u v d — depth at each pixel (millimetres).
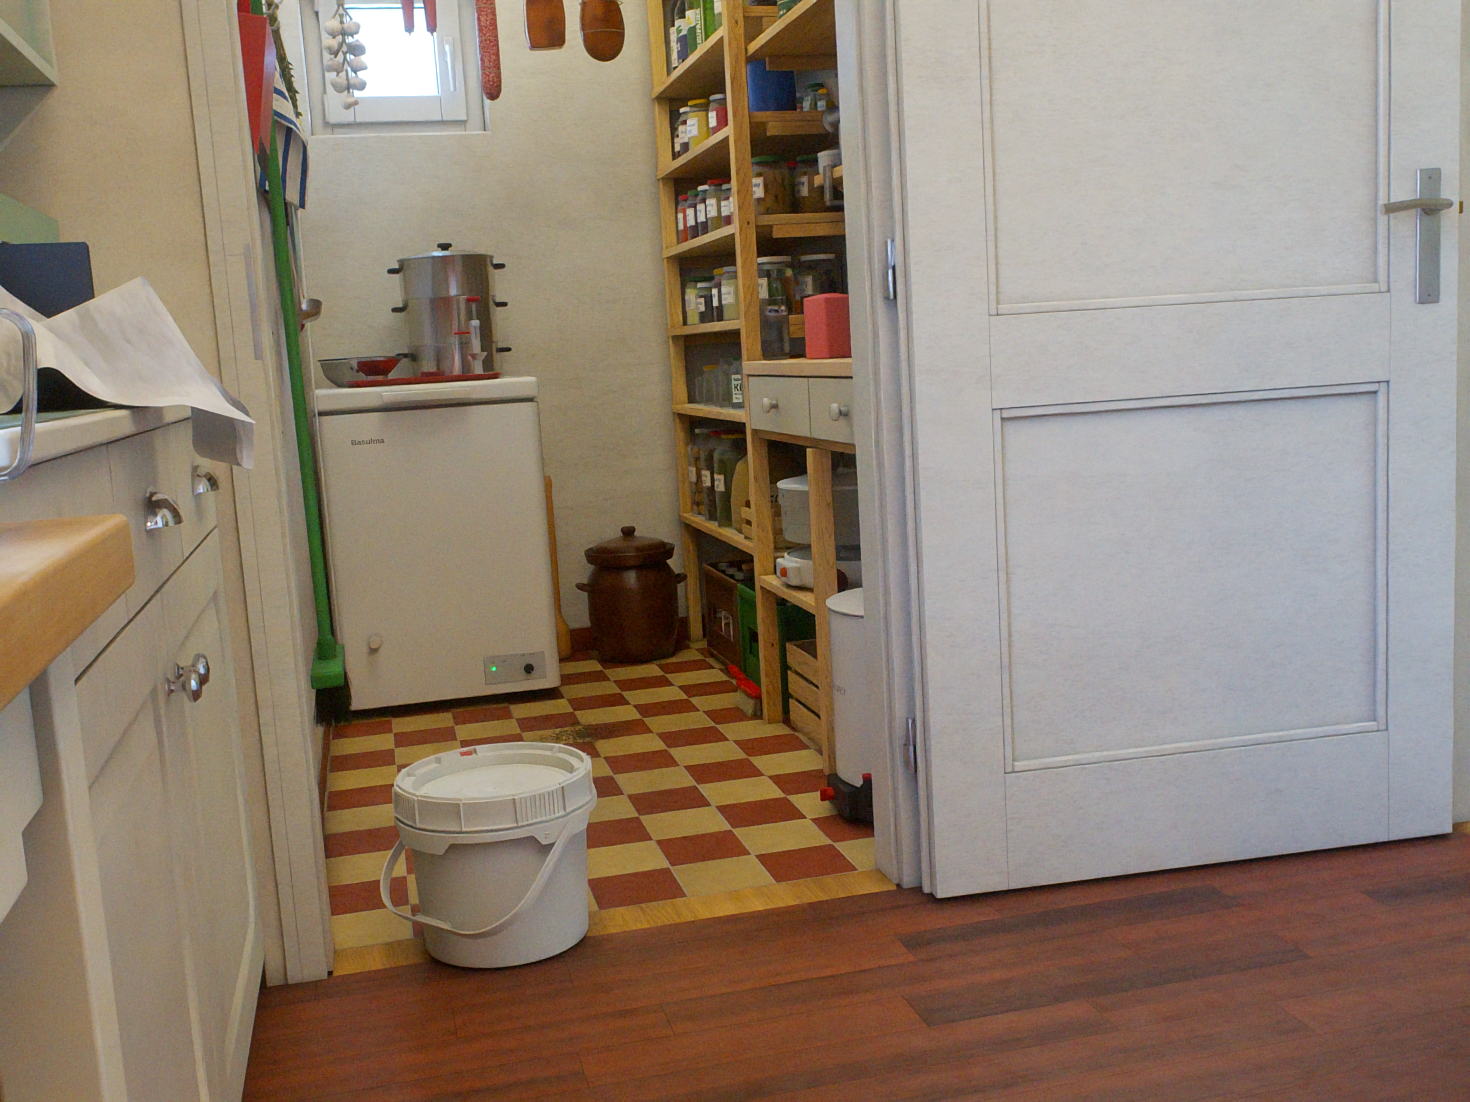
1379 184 2303
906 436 2240
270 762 2121
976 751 2300
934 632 2262
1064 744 2343
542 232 4281
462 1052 1921
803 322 3397
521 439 3759
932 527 2239
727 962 2152
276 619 2098
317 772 2989
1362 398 2356
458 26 4246
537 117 4237
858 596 2757
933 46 2143
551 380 4341
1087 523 2301
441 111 4269
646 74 4298
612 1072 1843
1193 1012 1909
